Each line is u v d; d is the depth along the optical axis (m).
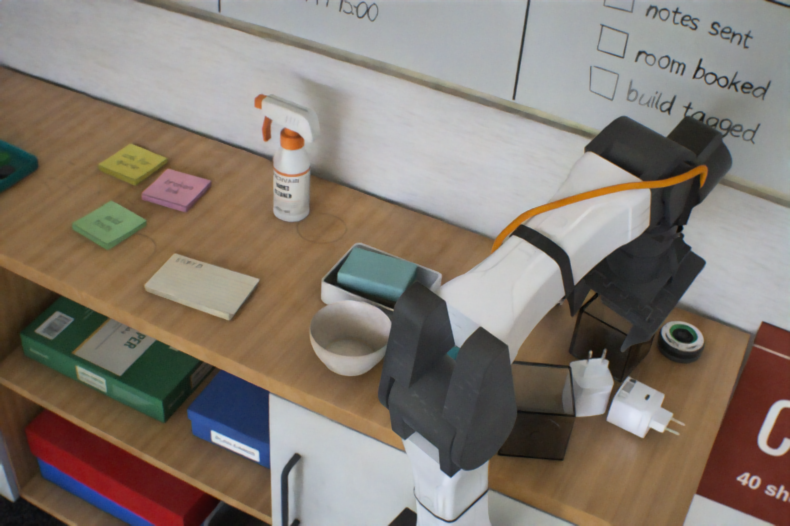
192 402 1.533
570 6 1.197
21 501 1.963
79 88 1.707
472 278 0.738
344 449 1.223
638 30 1.173
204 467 1.513
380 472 1.216
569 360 1.273
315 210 1.478
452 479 0.789
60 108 1.653
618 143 0.795
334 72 1.437
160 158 1.540
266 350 1.248
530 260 0.739
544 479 1.121
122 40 1.595
